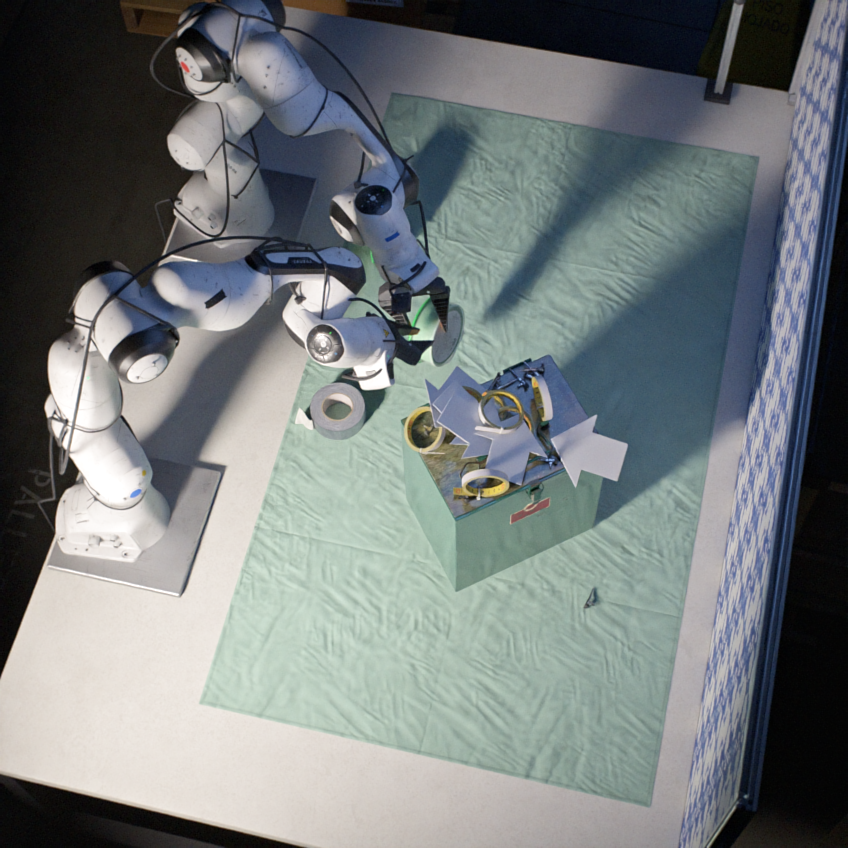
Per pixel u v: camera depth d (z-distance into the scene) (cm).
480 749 275.9
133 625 288.2
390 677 282.5
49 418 259.6
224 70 264.8
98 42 455.2
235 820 270.7
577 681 281.6
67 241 421.5
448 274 324.2
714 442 304.6
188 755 276.3
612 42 452.2
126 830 323.2
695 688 280.8
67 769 275.4
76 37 456.2
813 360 213.5
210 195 318.7
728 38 328.9
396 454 304.2
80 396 240.0
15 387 399.9
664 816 269.9
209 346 316.8
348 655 284.6
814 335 215.3
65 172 432.6
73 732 278.6
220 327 248.7
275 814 271.0
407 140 341.2
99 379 243.9
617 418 307.3
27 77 449.2
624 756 274.9
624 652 284.1
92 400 246.4
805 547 327.2
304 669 283.5
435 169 337.3
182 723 279.1
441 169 337.2
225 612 289.1
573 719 278.3
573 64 350.9
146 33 456.2
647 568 292.0
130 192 429.0
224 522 297.9
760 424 273.3
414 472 278.2
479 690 281.1
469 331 317.5
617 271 323.9
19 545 378.6
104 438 261.3
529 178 335.7
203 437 306.8
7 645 366.4
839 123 233.5
